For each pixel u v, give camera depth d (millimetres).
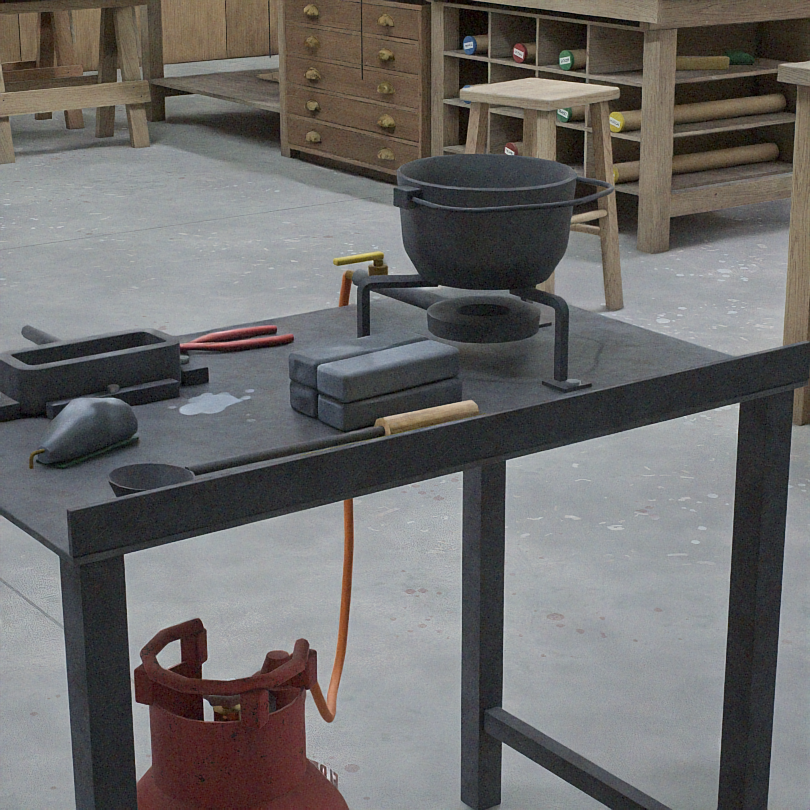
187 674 1967
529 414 1730
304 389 1826
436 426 1672
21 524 1561
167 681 1831
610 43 5814
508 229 1901
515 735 2427
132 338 1944
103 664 1537
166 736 1861
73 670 1551
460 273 1929
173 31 10055
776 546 1997
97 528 1490
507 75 6236
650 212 5671
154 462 1703
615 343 2079
